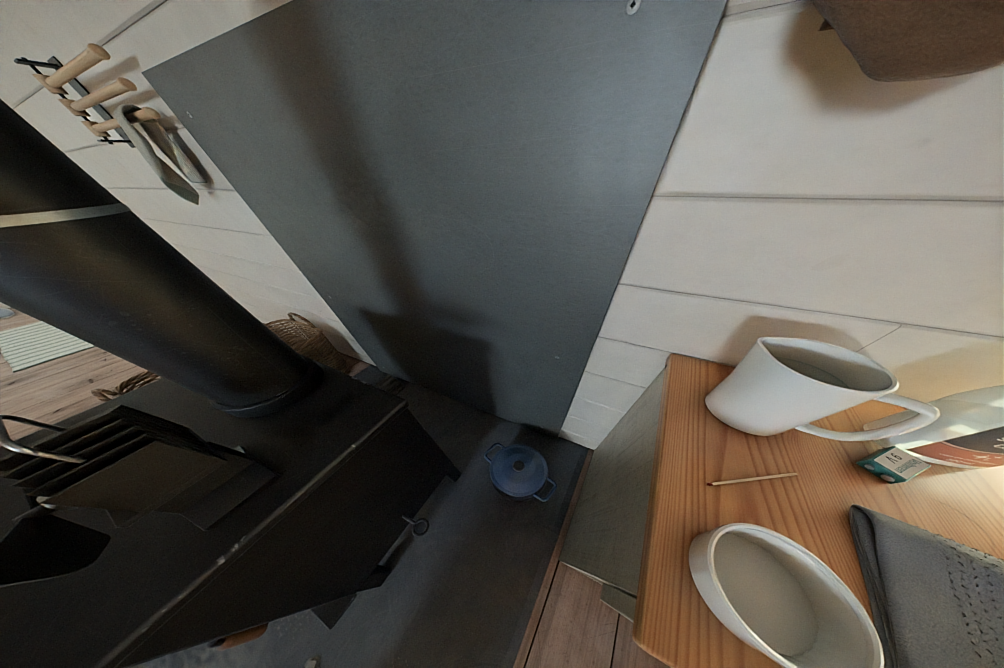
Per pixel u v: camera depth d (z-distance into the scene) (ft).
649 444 1.155
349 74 0.970
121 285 0.728
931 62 0.405
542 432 2.899
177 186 2.046
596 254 1.076
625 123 0.745
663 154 0.759
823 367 0.870
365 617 1.829
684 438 0.962
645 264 1.103
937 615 0.562
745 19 0.593
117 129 2.135
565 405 2.185
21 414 3.542
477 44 0.756
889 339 0.927
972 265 0.717
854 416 1.018
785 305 0.994
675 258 1.034
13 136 0.564
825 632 0.542
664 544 0.701
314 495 1.045
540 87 0.767
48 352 4.763
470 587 1.942
